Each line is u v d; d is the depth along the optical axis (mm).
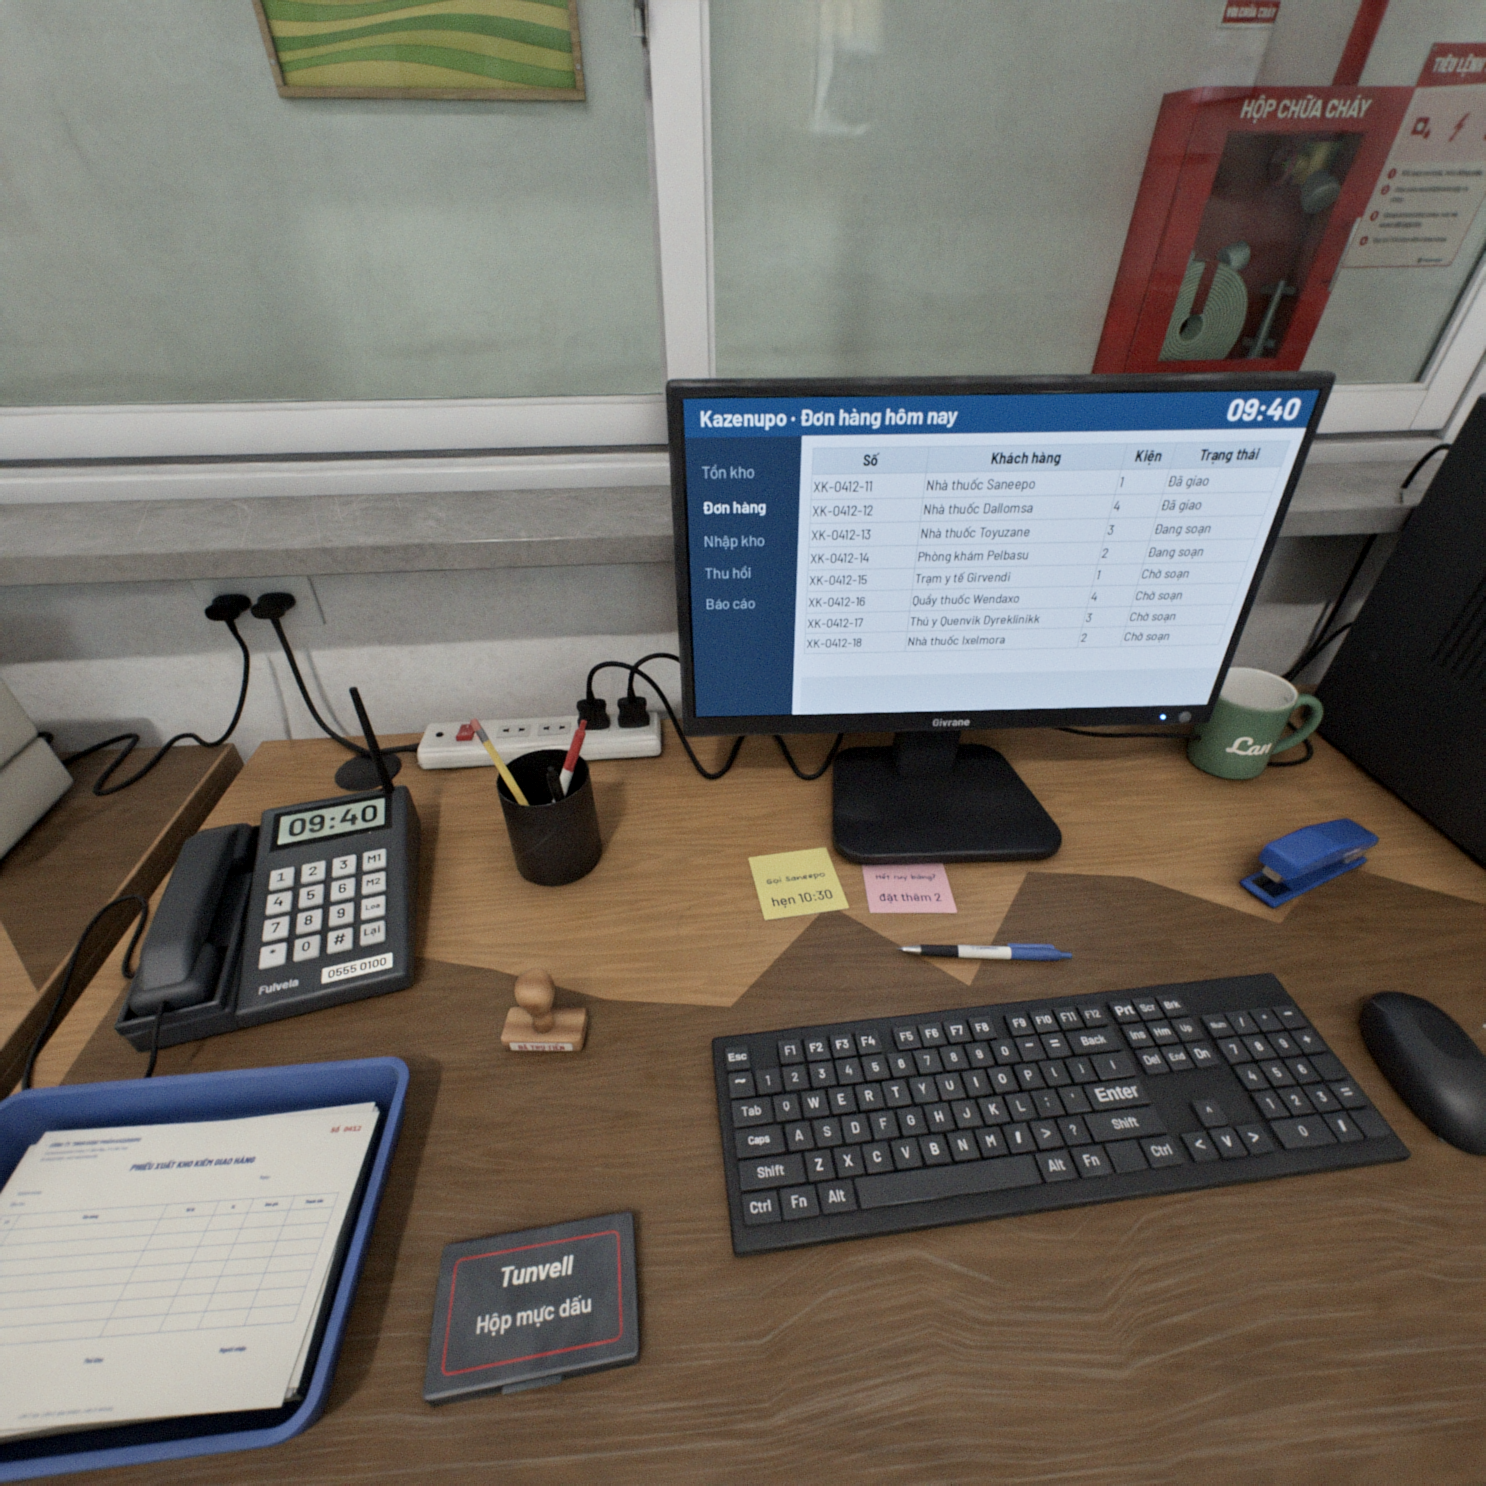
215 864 608
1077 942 627
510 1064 541
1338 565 922
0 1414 374
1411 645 741
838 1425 384
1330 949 621
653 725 830
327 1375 371
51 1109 489
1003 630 646
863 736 862
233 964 570
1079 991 589
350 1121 489
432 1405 387
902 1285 432
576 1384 397
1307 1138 483
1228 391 556
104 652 840
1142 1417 386
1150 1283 433
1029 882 681
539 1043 538
